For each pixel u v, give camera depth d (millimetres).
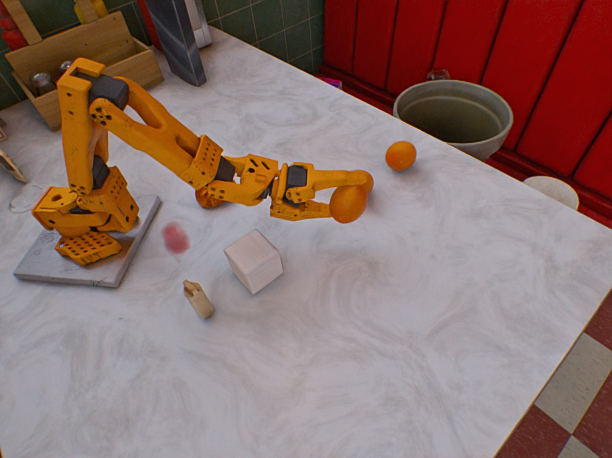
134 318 454
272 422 369
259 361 409
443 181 558
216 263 497
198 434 367
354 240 502
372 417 364
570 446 960
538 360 384
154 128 373
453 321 419
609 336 1130
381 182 567
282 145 642
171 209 567
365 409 369
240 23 1079
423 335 412
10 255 535
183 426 373
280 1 1126
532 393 365
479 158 760
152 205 557
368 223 519
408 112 897
